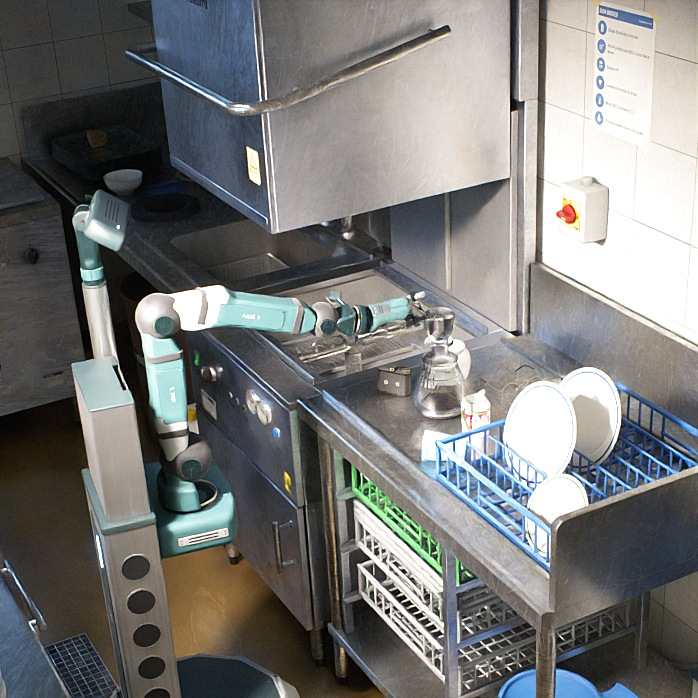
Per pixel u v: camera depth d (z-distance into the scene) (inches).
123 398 108.08
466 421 122.13
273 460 140.08
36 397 195.46
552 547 97.76
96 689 150.18
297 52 118.00
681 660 137.54
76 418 201.55
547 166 134.54
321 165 123.76
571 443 110.63
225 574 167.22
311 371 137.37
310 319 112.96
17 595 165.91
